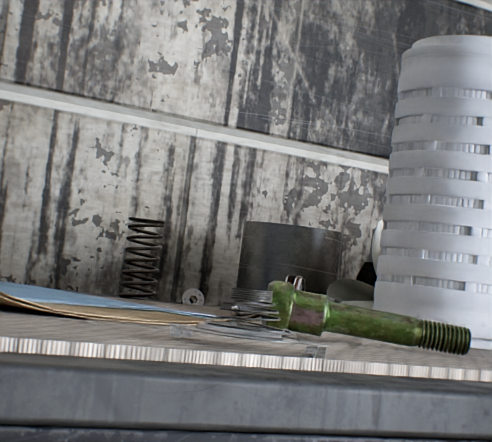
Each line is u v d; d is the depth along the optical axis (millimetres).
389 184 481
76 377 218
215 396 235
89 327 294
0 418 210
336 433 253
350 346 358
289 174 782
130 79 715
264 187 771
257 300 282
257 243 677
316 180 794
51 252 689
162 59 727
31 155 680
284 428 245
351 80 809
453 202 456
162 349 252
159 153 727
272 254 671
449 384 288
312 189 793
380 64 823
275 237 671
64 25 690
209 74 746
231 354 263
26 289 449
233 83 756
